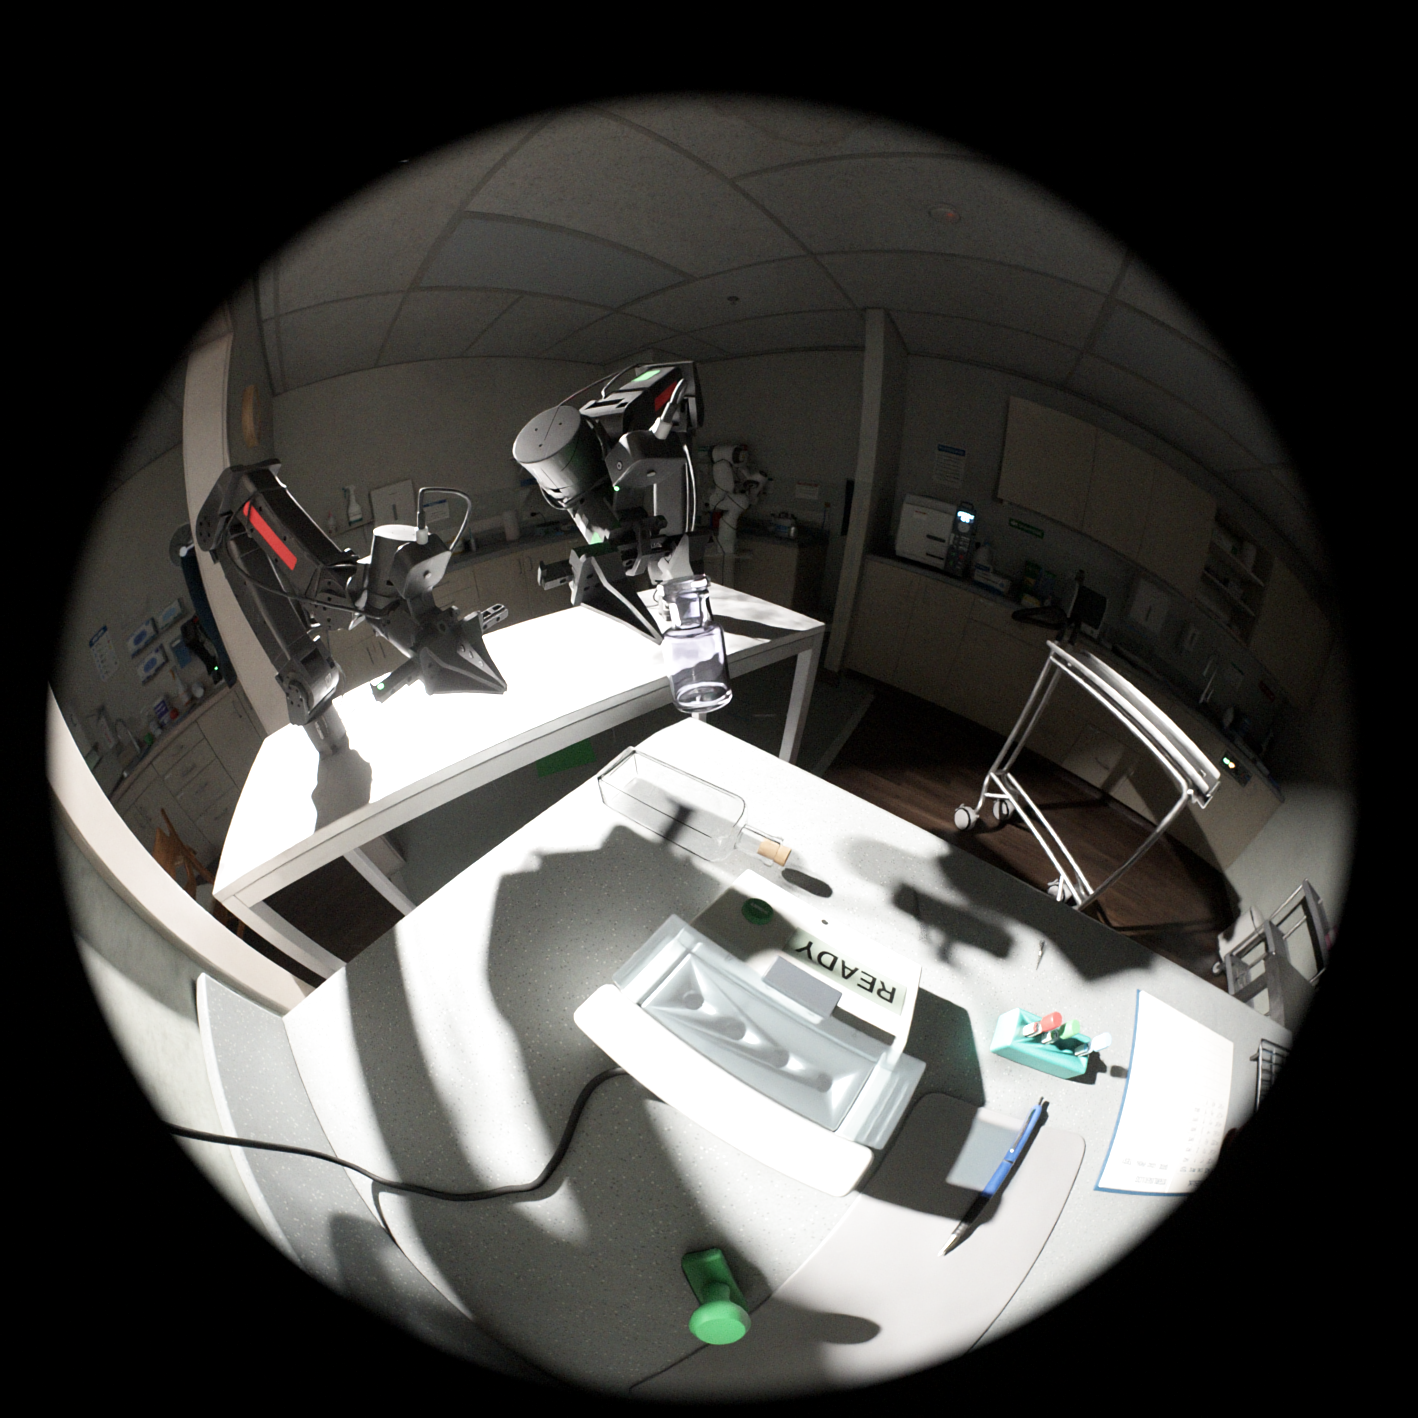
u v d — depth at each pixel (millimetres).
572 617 661
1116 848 1209
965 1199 69
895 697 2292
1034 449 1026
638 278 759
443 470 1617
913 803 1555
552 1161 114
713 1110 99
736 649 548
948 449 1541
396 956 206
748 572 2451
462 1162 97
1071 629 1283
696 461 2510
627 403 256
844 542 2400
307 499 961
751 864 309
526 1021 192
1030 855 1271
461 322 758
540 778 1626
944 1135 117
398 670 250
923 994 208
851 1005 161
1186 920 697
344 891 1013
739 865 308
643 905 275
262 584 128
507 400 1631
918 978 183
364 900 1011
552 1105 148
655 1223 89
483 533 2119
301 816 251
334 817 260
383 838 1064
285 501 156
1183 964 535
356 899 1003
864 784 1652
